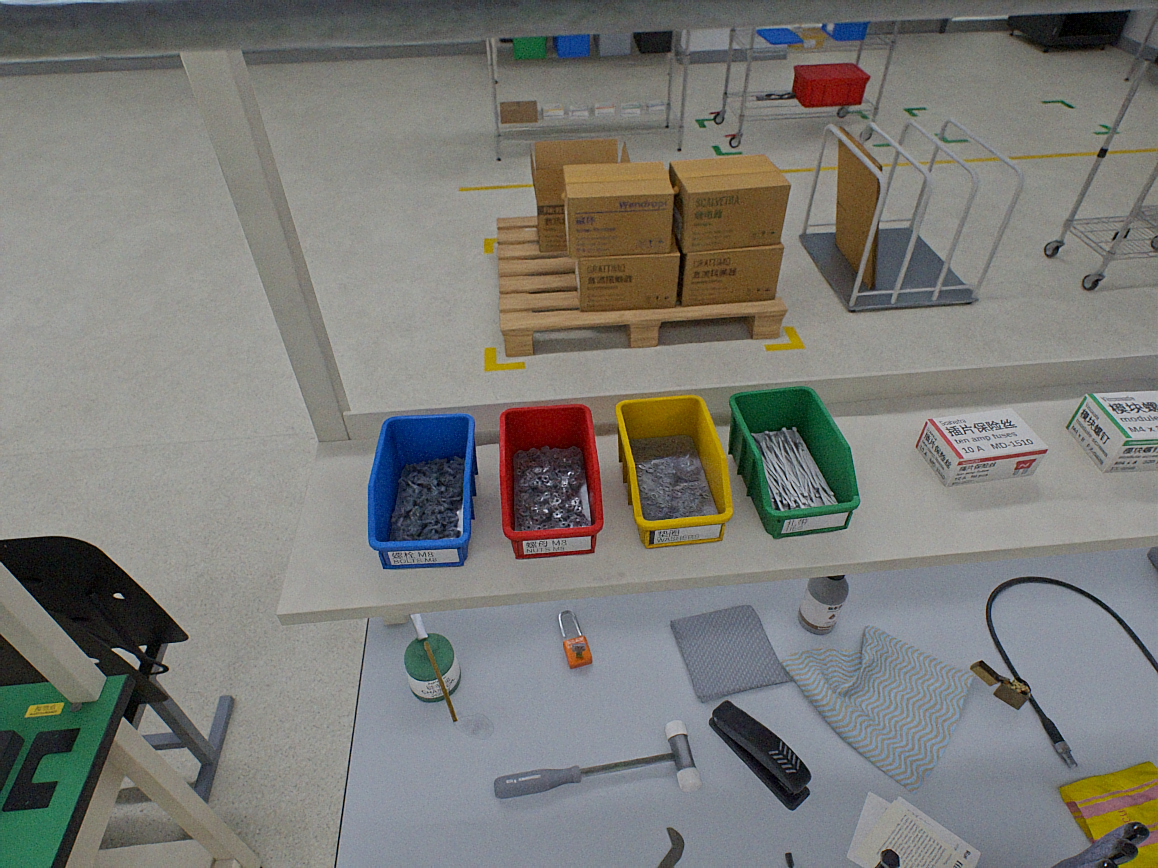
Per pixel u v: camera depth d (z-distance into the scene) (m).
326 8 0.301
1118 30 5.919
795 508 0.787
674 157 4.553
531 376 2.933
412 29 0.309
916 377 0.925
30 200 4.246
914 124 3.264
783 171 4.367
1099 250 3.605
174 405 2.835
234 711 1.903
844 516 0.765
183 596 2.173
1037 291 3.337
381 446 0.783
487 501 0.822
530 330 2.941
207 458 2.611
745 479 0.827
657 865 0.922
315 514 0.812
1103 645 1.140
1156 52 5.728
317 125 5.075
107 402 2.856
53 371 3.012
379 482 0.761
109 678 1.105
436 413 0.889
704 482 0.810
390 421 0.814
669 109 4.839
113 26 0.297
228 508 2.431
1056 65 5.787
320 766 1.793
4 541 1.227
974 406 0.929
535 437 0.850
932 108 5.118
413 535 0.771
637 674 1.117
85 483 2.529
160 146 4.835
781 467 0.824
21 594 0.936
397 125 5.049
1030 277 3.428
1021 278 3.423
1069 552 0.776
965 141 4.664
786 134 4.804
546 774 0.981
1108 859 0.710
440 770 1.014
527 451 0.853
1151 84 5.414
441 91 5.571
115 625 1.434
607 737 1.045
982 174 4.289
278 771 1.786
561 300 3.072
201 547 2.310
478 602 0.734
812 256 3.565
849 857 0.924
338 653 2.023
